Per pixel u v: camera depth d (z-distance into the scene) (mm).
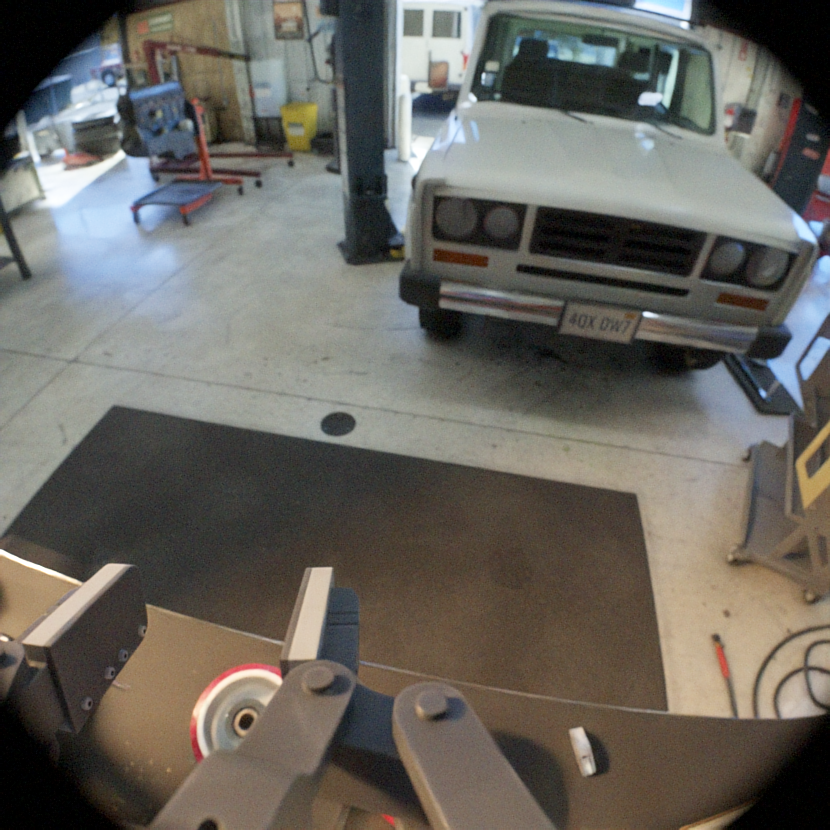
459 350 2670
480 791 51
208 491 1852
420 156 6032
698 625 1508
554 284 1881
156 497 1814
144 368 2439
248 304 2966
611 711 408
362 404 2289
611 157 1899
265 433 2111
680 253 1806
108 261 3444
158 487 1852
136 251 3579
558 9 2335
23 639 77
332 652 84
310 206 4390
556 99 3890
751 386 2502
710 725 394
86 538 1650
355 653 84
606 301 1884
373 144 2962
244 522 1753
